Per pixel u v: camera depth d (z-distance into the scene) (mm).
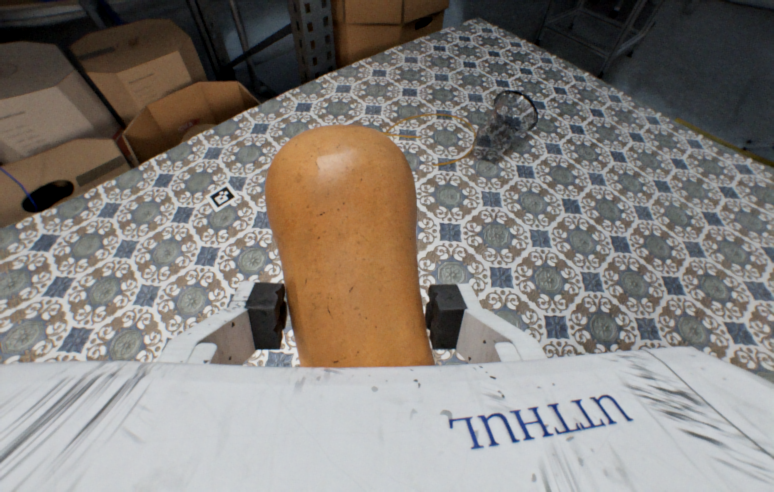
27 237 528
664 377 73
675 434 60
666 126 763
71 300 469
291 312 116
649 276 527
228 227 553
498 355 89
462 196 606
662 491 52
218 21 2498
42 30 2343
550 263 536
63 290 477
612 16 2826
